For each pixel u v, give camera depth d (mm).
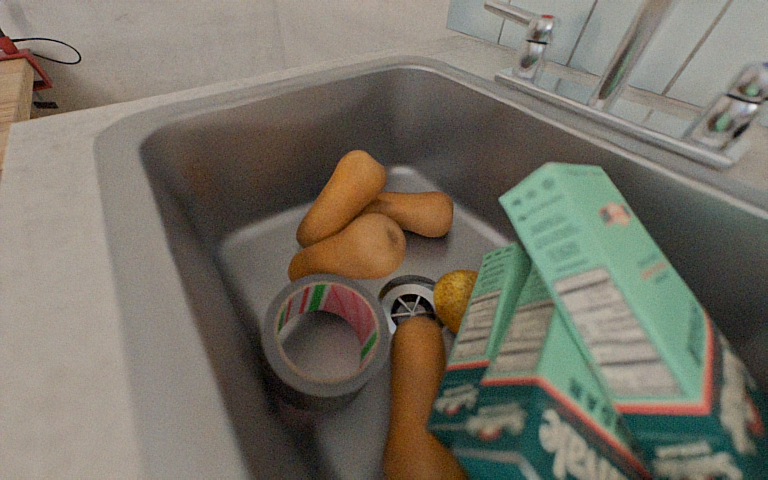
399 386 229
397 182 470
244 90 311
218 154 314
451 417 176
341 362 280
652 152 248
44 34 757
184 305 142
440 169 434
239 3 947
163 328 133
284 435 195
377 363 232
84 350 127
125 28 832
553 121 287
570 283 172
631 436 156
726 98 222
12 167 214
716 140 234
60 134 246
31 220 179
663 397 144
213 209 341
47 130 250
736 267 223
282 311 242
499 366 177
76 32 785
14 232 172
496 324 213
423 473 181
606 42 353
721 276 231
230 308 268
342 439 238
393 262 255
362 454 232
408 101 413
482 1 448
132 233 171
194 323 138
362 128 407
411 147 457
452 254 374
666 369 143
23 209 185
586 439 146
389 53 414
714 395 143
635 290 154
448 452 190
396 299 349
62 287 148
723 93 227
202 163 308
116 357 126
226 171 329
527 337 182
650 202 248
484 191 385
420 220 359
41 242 167
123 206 186
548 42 313
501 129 332
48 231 173
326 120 368
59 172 211
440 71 371
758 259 212
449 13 500
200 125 288
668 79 324
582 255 166
